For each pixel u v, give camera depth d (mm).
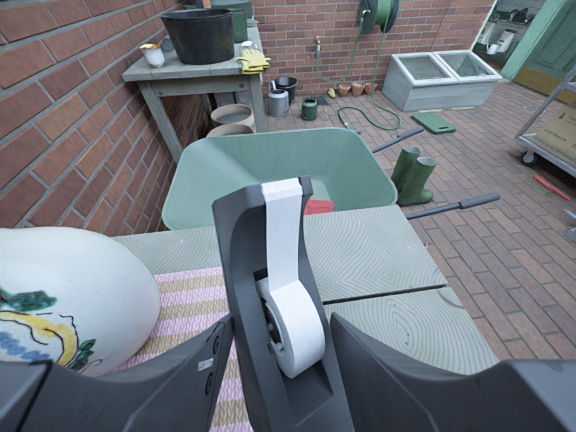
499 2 3589
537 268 1187
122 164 878
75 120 675
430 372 61
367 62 2663
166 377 63
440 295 287
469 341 251
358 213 385
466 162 1832
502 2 3586
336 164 1157
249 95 2247
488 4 2390
